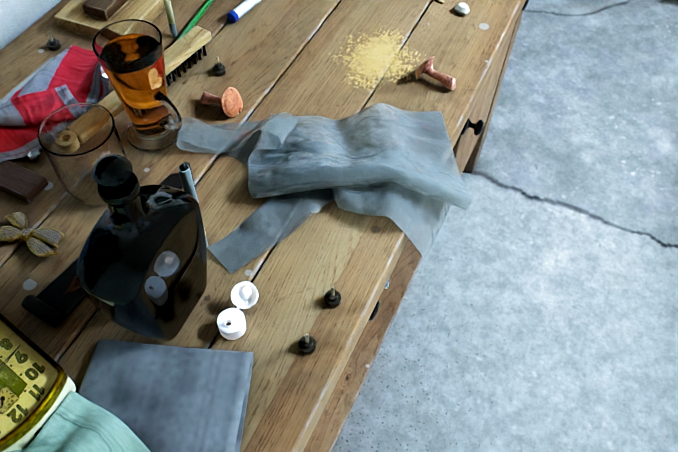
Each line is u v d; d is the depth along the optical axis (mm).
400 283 1464
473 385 1558
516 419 1511
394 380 1560
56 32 936
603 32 2383
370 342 1375
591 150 2027
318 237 733
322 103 862
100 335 655
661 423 1513
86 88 864
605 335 1646
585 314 1681
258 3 989
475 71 908
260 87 878
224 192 768
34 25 944
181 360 632
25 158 792
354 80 891
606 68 2263
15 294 680
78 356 641
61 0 982
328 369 639
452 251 1787
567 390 1556
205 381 620
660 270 1767
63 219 739
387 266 714
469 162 1922
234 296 666
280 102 862
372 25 964
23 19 939
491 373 1577
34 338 651
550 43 2336
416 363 1588
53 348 645
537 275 1748
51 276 694
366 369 1339
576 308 1691
